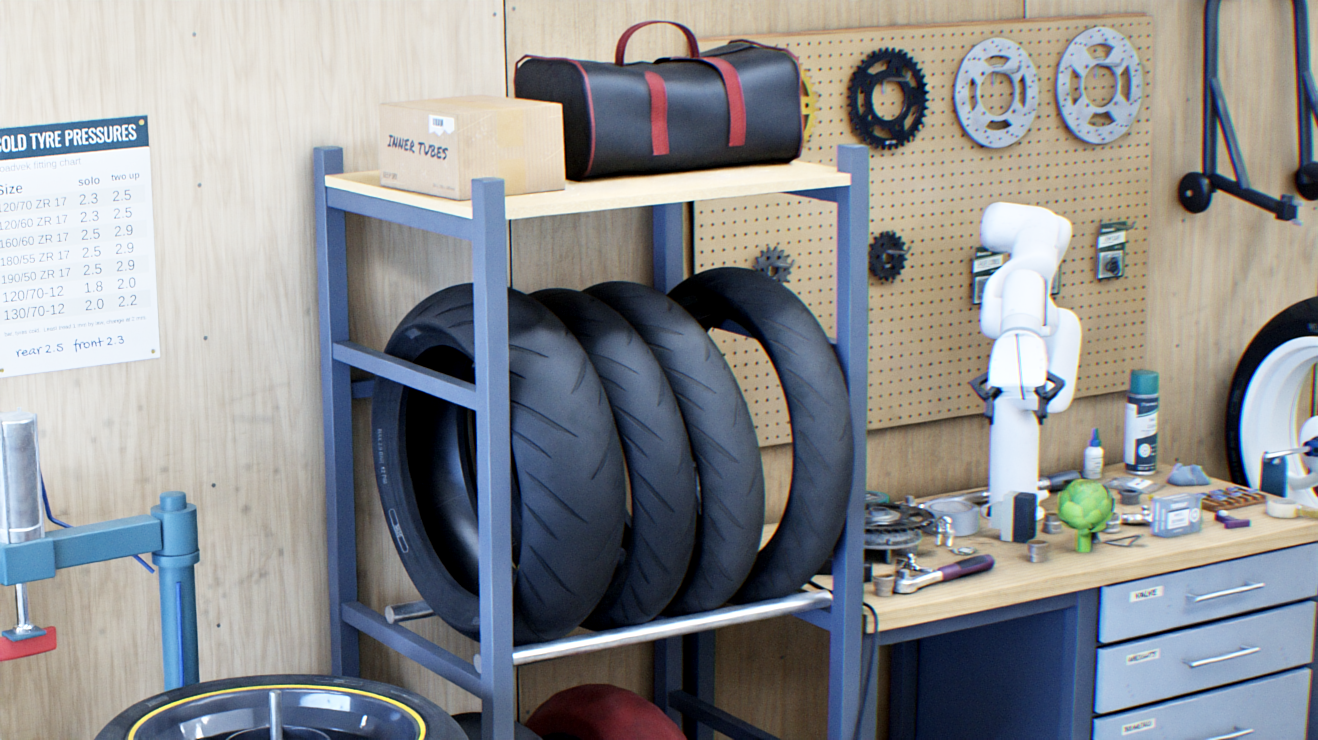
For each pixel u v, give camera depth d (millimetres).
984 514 4894
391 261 4523
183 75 4303
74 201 4278
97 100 4256
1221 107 5065
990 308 4480
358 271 4503
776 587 4294
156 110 4299
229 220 4391
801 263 4831
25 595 4056
